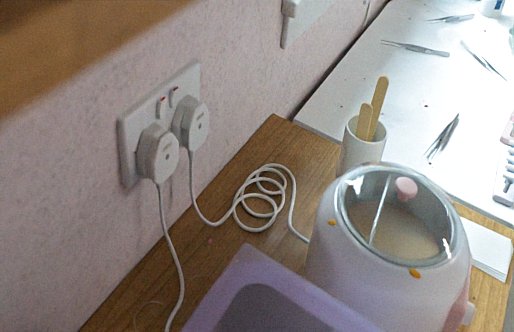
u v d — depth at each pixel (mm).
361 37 1272
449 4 1462
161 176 573
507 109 1094
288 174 818
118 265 625
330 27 1089
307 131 905
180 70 599
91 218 543
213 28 641
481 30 1359
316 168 835
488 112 1079
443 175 918
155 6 173
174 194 695
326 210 598
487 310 666
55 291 530
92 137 500
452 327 579
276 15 807
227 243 702
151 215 657
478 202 875
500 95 1132
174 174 676
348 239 558
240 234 716
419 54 1235
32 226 466
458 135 1010
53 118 445
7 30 125
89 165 510
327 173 829
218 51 672
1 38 124
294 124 917
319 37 1044
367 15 1316
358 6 1237
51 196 476
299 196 783
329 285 582
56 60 142
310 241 636
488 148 988
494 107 1095
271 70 865
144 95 554
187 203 742
